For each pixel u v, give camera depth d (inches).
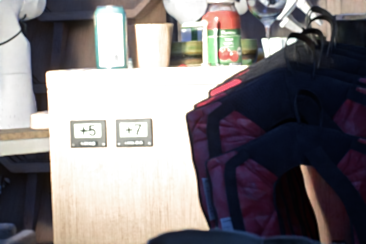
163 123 79.84
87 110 80.81
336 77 68.52
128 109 80.27
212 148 63.40
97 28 86.83
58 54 160.79
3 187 151.68
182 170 79.70
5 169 153.47
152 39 89.31
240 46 83.98
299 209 69.39
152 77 79.88
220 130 64.13
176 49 93.97
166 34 89.89
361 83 68.40
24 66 108.40
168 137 79.80
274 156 62.64
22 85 108.16
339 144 63.63
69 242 81.37
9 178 152.53
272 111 65.41
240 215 60.16
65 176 81.27
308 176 78.10
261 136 63.45
